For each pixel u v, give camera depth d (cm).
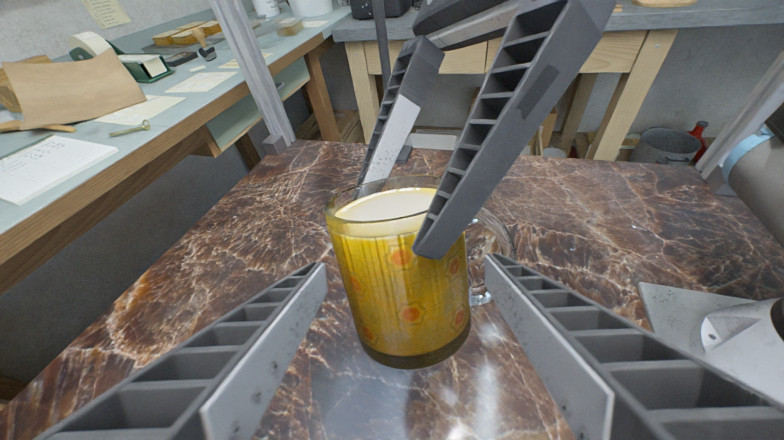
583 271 41.2
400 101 19.6
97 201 50.7
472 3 15.1
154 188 112.7
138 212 108.4
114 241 102.3
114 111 64.4
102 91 72.4
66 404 35.6
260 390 7.1
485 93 12.5
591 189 52.6
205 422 5.3
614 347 6.7
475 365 34.0
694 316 34.6
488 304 39.1
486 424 30.0
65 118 62.1
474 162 11.6
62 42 84.6
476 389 32.3
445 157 64.2
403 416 31.2
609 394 5.1
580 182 54.2
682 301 36.0
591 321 7.8
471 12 15.8
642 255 42.1
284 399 33.5
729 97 137.3
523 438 28.9
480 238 47.2
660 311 35.4
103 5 91.9
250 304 9.2
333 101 194.7
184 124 59.1
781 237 26.0
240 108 76.9
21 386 79.4
